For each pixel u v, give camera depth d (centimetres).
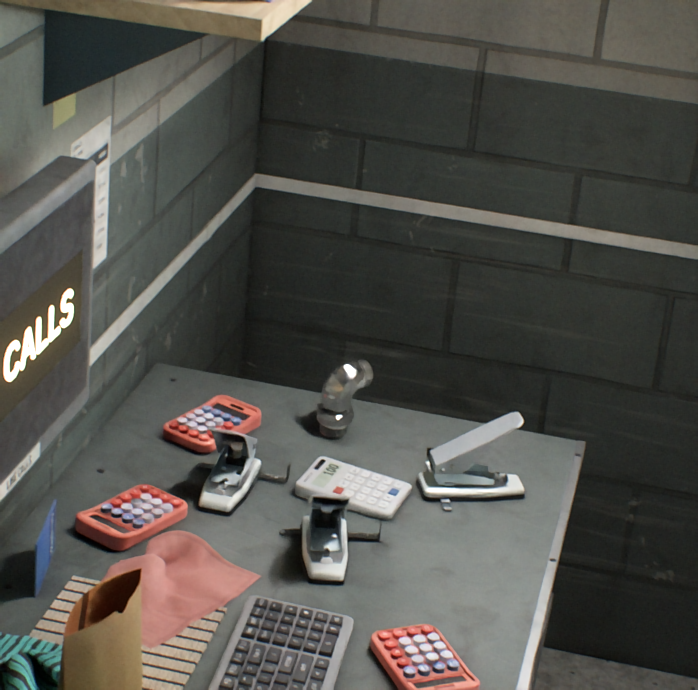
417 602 219.0
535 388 323.9
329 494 239.2
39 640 201.0
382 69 307.0
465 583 224.2
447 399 329.0
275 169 319.1
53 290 194.9
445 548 231.9
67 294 199.8
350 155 314.6
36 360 193.5
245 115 305.7
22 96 202.6
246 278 328.0
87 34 204.6
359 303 325.6
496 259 315.8
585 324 316.7
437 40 302.6
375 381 331.1
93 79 206.7
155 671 199.5
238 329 328.9
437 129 308.9
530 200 310.0
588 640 342.2
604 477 327.7
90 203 202.2
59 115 215.3
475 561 229.5
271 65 311.5
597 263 311.6
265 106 314.8
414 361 327.6
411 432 262.7
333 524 229.3
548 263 313.8
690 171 301.2
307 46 308.5
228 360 325.4
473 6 298.9
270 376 335.9
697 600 333.2
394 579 223.5
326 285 325.7
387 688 201.4
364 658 206.6
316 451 254.2
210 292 303.5
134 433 254.1
